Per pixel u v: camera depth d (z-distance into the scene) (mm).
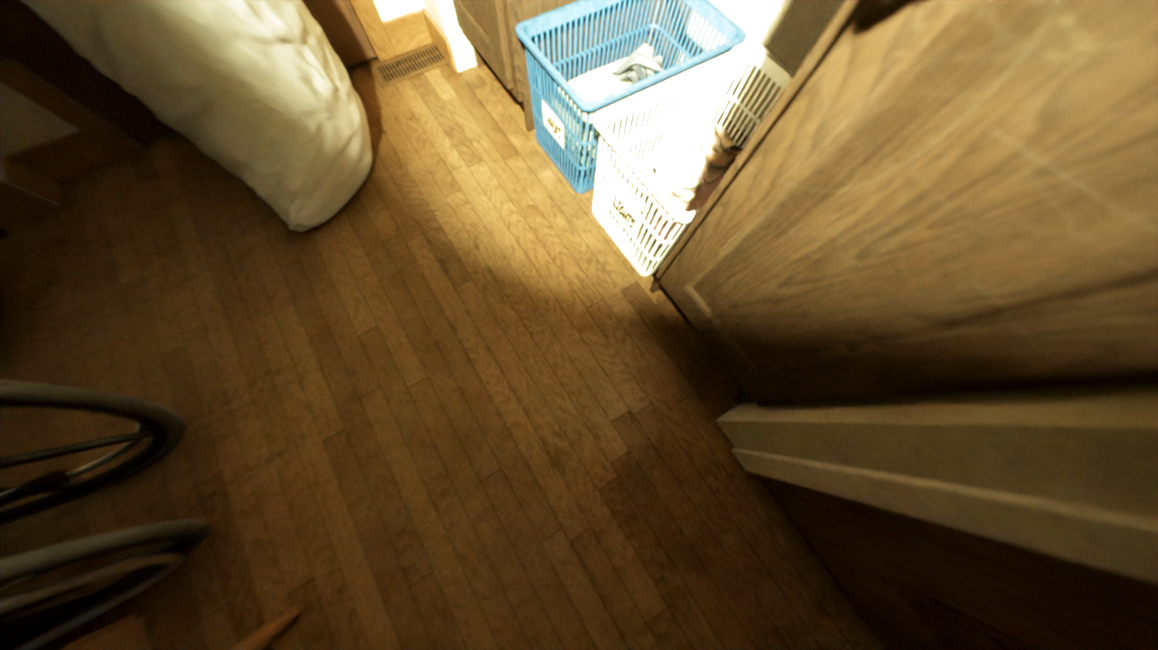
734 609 548
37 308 702
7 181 707
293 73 550
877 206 250
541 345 685
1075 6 146
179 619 538
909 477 313
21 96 671
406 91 905
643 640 534
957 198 210
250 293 716
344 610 543
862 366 331
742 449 595
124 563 376
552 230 772
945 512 291
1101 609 236
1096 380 209
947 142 201
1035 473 226
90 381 655
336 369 666
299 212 686
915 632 439
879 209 250
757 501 598
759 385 500
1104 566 210
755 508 595
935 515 301
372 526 581
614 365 674
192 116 526
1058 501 221
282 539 574
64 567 559
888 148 227
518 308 710
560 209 790
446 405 646
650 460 618
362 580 556
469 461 615
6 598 291
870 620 525
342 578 557
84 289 716
